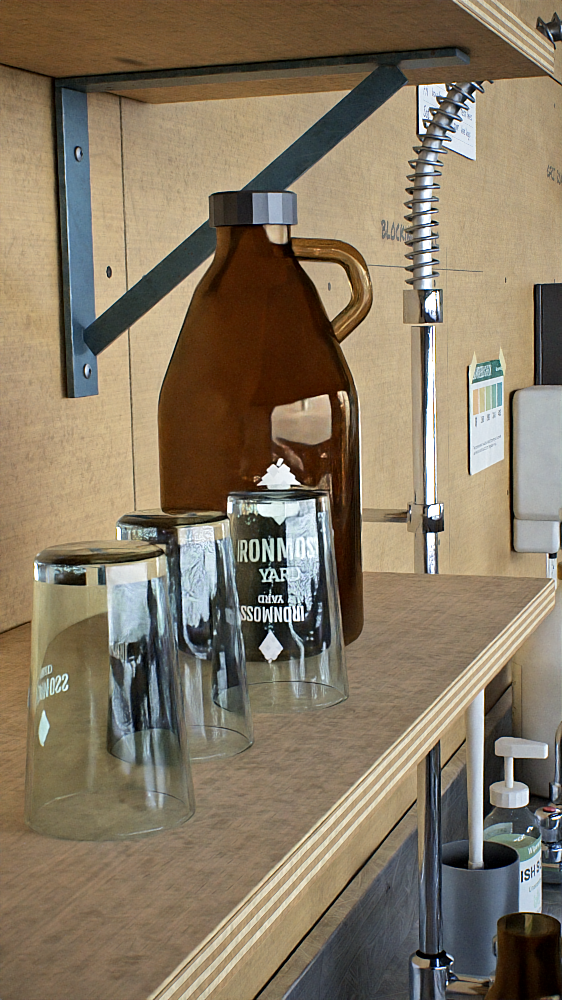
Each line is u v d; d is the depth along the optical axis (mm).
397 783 613
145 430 1016
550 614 1998
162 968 409
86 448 936
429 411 1293
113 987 398
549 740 1983
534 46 861
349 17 714
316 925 1367
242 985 1206
